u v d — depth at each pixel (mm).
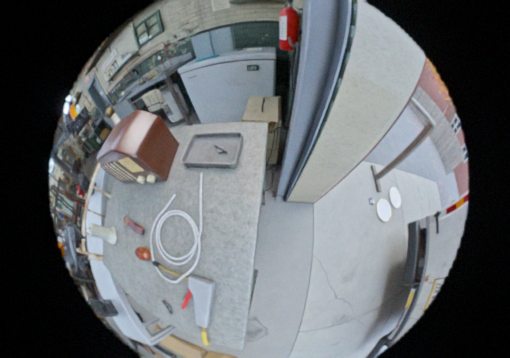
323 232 947
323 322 569
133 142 181
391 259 712
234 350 442
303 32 125
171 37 584
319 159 492
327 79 231
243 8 407
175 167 309
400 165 1184
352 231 921
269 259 888
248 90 1024
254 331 587
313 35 132
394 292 485
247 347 475
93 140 1437
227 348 453
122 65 527
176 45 737
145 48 540
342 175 577
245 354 413
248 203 262
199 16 413
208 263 212
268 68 799
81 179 242
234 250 224
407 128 1657
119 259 188
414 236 451
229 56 695
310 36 137
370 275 703
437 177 998
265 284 801
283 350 435
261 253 911
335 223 968
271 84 945
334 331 478
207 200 267
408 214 875
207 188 279
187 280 182
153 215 254
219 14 453
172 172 303
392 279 592
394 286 532
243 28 687
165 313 142
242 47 939
